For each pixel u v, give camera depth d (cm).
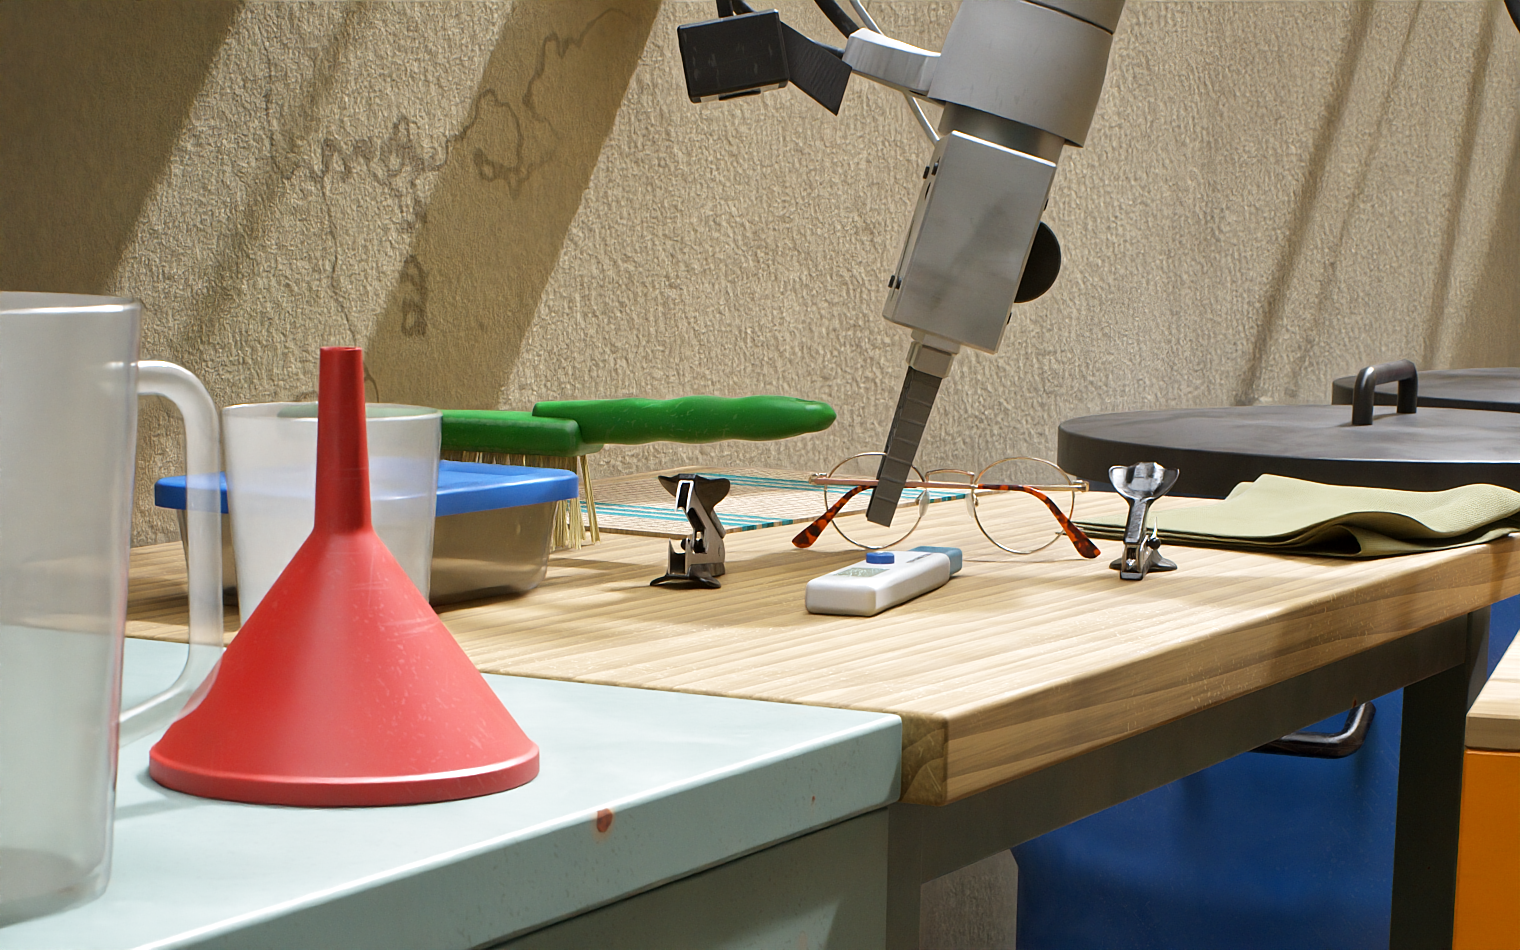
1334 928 214.5
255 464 166.4
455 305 180.1
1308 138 291.4
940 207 151.8
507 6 181.2
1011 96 152.5
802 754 107.6
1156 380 267.5
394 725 97.3
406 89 174.0
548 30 185.0
